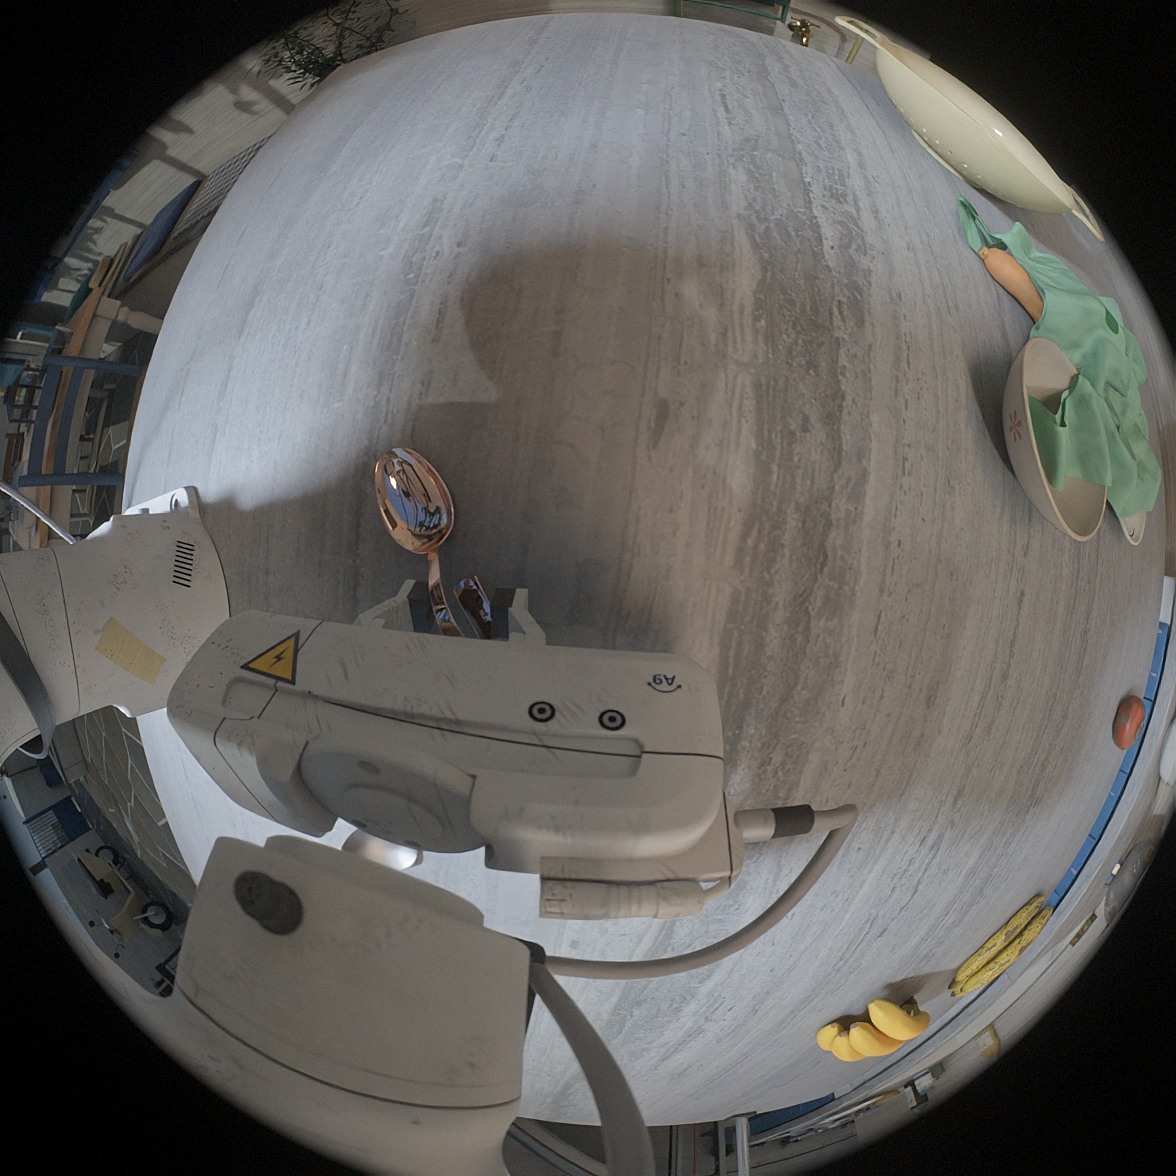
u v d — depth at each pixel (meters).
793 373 0.196
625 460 0.209
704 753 0.119
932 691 0.206
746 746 0.219
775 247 0.186
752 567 0.209
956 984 0.214
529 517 0.216
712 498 0.207
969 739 0.205
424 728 0.121
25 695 0.055
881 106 0.136
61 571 0.103
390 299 0.209
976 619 0.198
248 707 0.113
